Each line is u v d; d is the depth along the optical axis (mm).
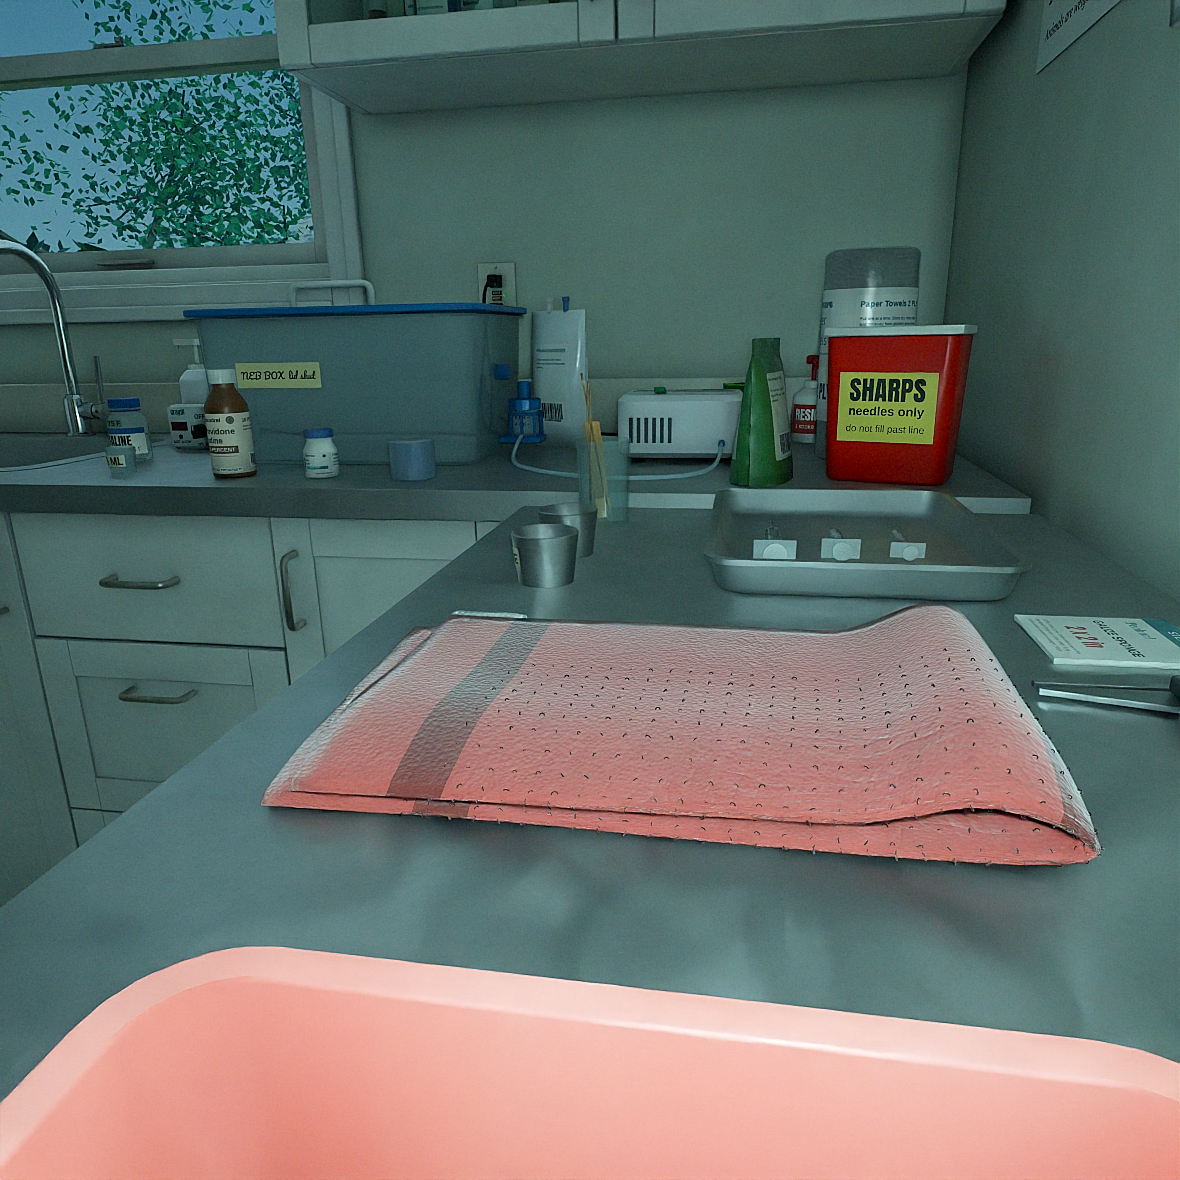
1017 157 1092
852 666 438
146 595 1202
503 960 271
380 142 1558
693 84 1384
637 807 332
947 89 1381
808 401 1404
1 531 1208
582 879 310
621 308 1567
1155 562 690
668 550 778
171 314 1704
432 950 276
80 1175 127
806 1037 132
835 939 277
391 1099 146
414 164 1558
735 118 1446
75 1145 126
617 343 1586
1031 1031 240
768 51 1228
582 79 1346
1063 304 913
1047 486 942
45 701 1284
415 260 1608
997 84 1195
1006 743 328
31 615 1253
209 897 304
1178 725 420
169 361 1753
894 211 1444
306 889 307
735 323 1540
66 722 1287
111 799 1315
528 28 1188
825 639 479
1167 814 344
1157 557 687
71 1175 125
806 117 1427
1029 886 302
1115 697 439
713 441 1200
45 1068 129
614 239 1535
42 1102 123
